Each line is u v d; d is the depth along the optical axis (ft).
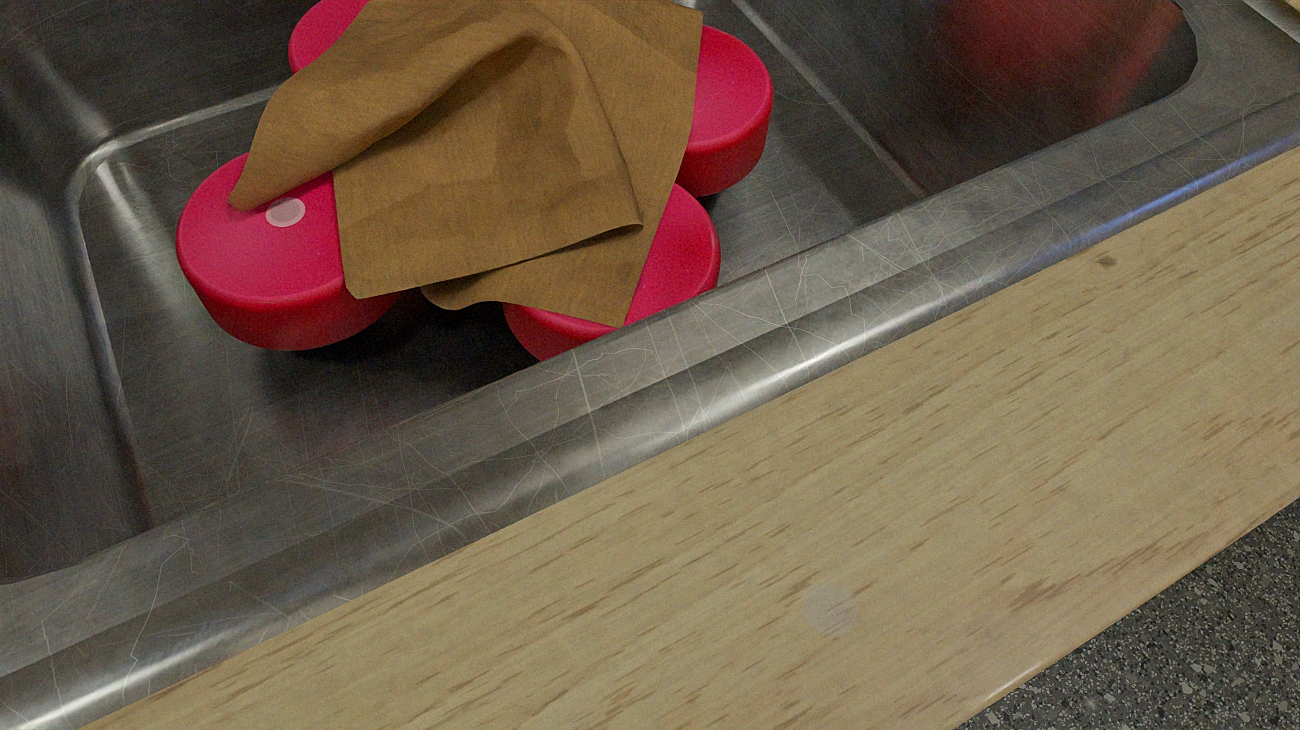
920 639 0.680
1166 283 0.876
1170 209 0.931
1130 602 0.700
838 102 1.811
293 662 0.655
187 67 1.668
